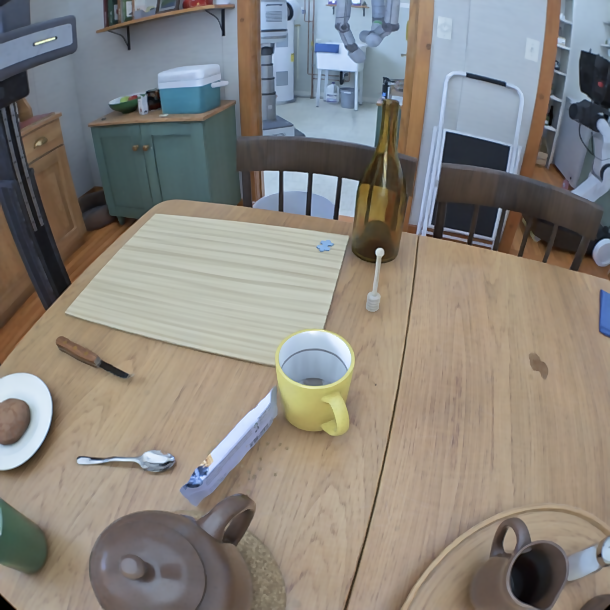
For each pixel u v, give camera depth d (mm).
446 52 1443
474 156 1648
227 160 1982
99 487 362
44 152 1551
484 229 1800
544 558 223
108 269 668
